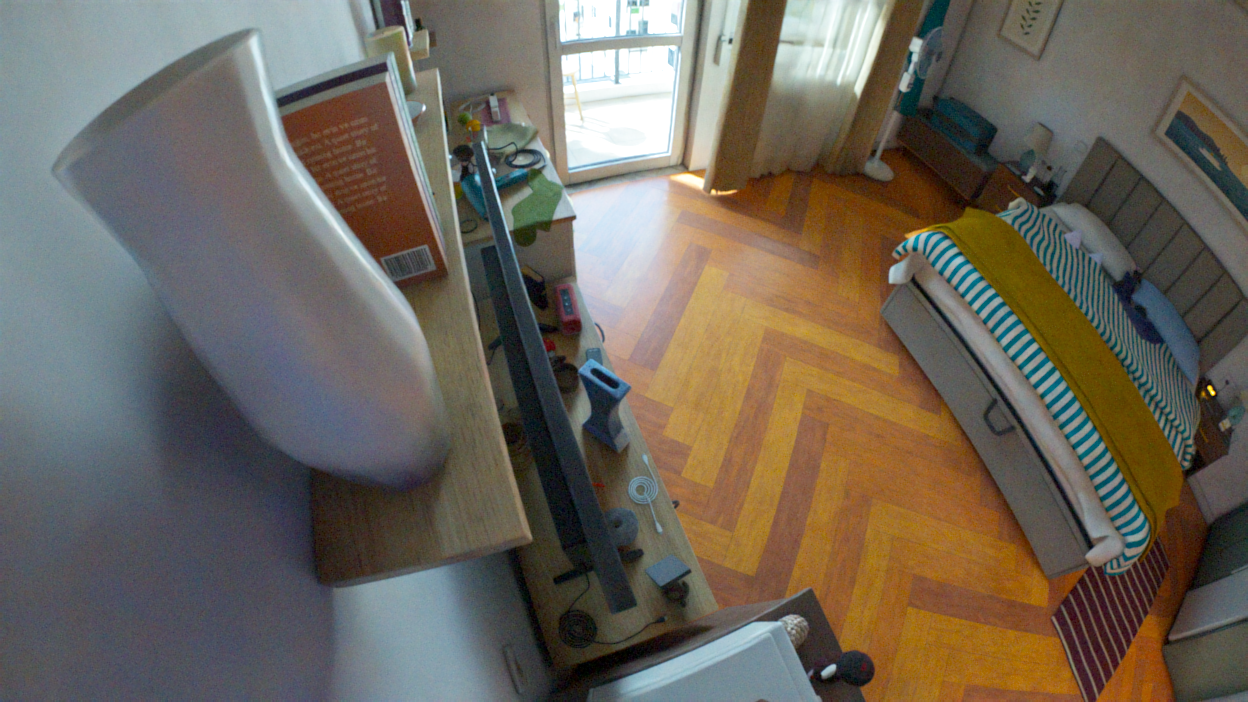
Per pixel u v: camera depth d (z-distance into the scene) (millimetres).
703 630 921
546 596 921
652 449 1696
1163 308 1321
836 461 1656
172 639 91
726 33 2116
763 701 258
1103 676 833
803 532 1485
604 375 975
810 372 1918
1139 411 1030
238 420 200
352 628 235
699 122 2568
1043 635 1069
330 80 234
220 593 133
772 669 517
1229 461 969
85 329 95
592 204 2606
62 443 73
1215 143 854
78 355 89
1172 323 1261
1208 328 1146
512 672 559
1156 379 1124
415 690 272
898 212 2724
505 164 1546
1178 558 1037
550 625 879
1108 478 921
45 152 69
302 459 173
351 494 258
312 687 161
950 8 2239
